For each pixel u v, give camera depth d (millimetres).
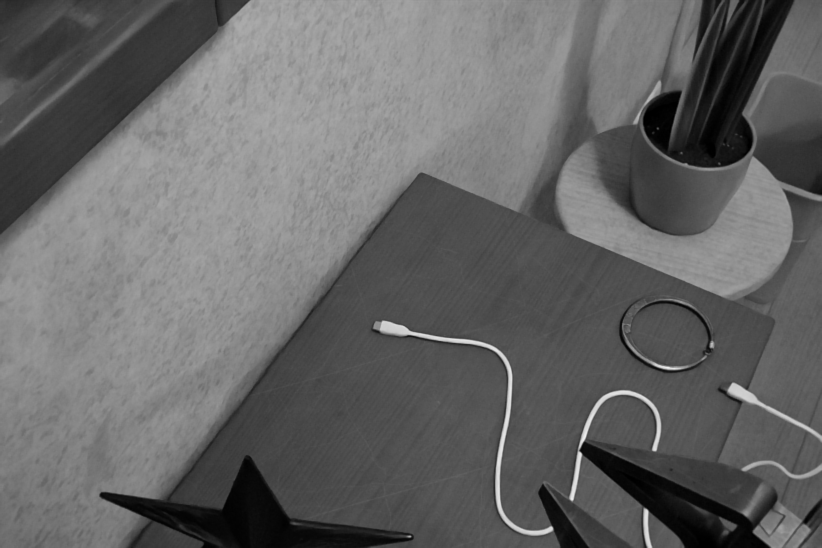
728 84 1305
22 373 603
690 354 918
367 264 966
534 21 1239
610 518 819
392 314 932
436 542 802
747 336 932
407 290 949
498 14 1110
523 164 1466
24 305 579
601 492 833
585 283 962
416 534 805
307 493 823
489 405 878
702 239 1458
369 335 917
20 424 621
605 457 476
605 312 942
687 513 475
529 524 814
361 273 959
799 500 1734
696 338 929
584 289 958
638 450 470
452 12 987
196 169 686
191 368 794
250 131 730
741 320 943
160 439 794
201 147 680
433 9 942
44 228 568
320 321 924
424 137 1055
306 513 812
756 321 943
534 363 906
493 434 861
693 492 451
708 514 478
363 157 933
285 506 815
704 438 867
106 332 666
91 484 727
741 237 1463
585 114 1704
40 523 686
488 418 870
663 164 1368
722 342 927
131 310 683
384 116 939
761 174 1540
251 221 786
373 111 912
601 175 1526
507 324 930
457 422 867
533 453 852
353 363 899
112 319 666
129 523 804
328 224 922
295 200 841
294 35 732
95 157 584
